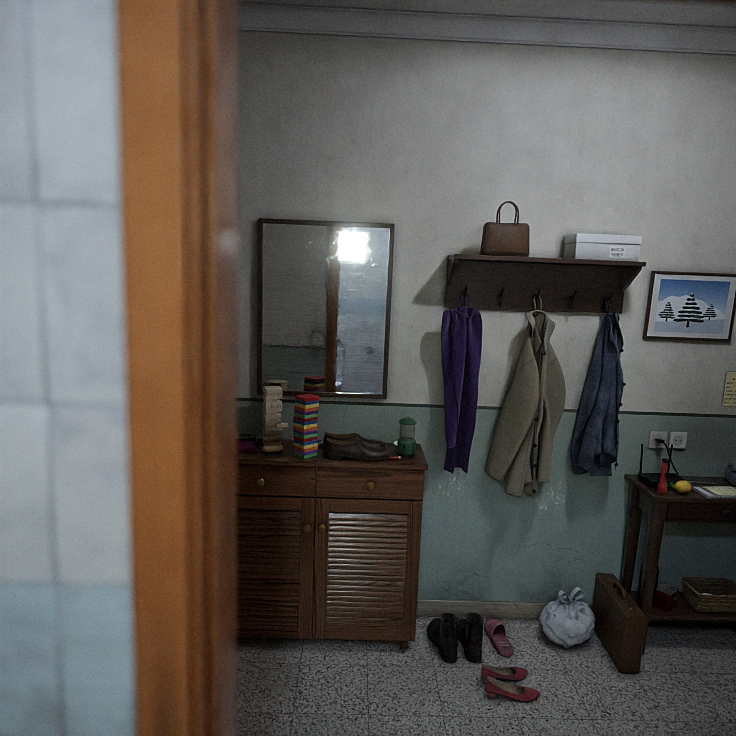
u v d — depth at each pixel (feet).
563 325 9.262
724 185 8.954
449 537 9.812
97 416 2.010
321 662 8.738
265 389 8.925
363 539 8.677
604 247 8.499
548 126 8.766
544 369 8.906
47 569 2.098
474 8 8.106
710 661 9.120
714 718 7.928
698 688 8.502
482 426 9.507
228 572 2.625
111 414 2.010
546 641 9.453
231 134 2.371
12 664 2.156
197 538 2.087
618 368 8.944
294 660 8.757
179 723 2.157
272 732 7.390
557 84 8.672
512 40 8.524
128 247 1.875
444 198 8.910
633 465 9.663
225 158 2.281
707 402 9.511
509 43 8.559
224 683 2.624
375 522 8.644
